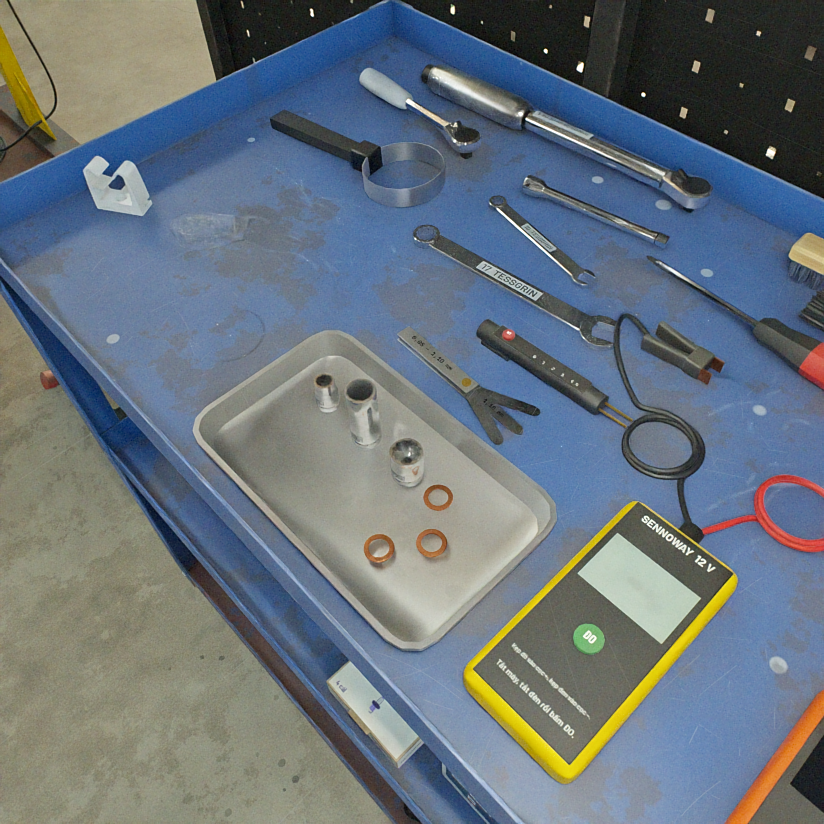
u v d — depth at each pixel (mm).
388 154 768
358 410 516
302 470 547
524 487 512
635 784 422
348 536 514
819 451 550
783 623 474
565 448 559
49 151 2040
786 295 647
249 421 576
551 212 725
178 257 704
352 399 512
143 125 775
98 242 721
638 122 746
